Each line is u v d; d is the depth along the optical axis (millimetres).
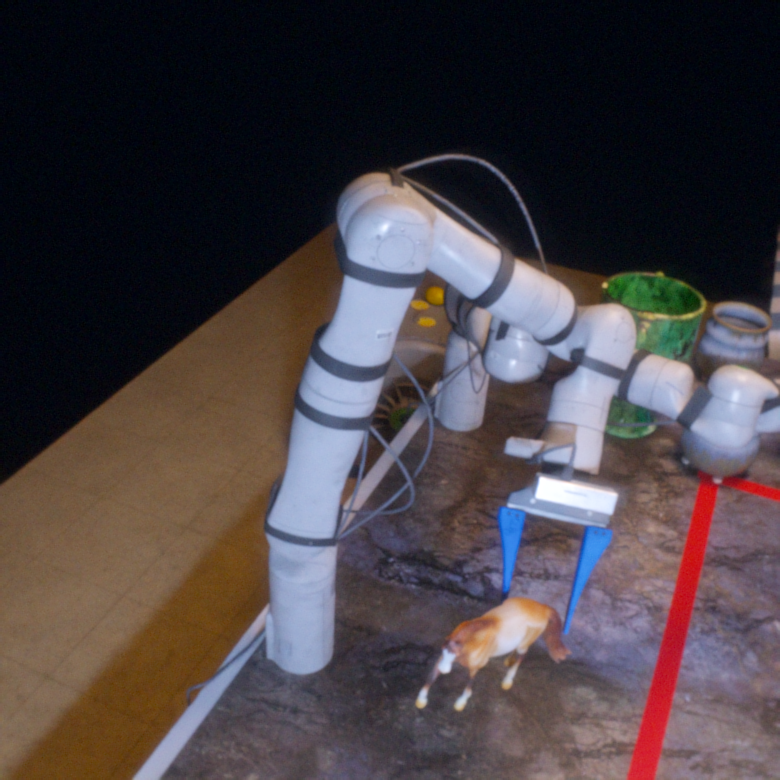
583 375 1036
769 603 1446
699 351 1989
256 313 3609
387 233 872
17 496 2622
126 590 2341
